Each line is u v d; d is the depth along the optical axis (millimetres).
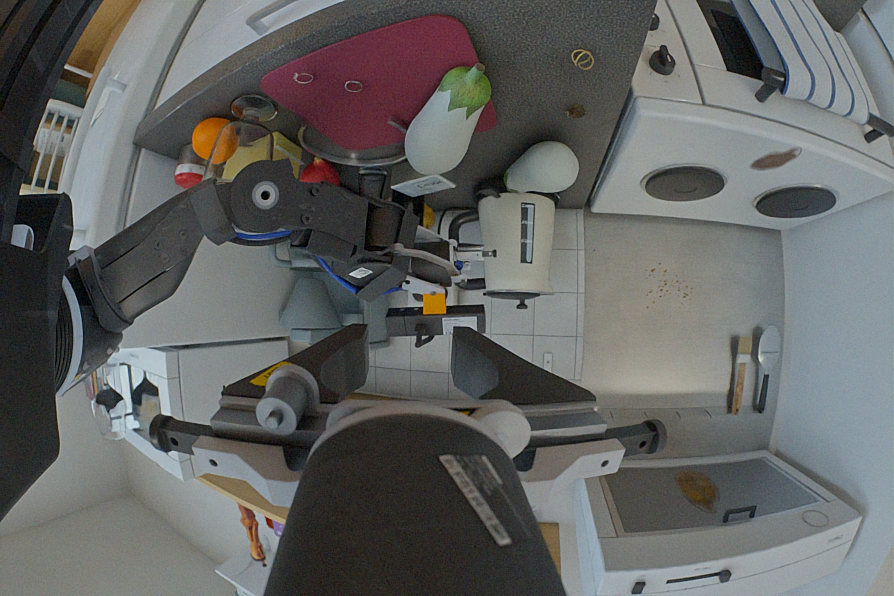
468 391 155
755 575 272
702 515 418
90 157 296
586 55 240
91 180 280
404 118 373
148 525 1143
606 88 286
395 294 828
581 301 724
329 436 66
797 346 565
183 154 350
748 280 621
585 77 274
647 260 688
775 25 180
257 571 843
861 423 306
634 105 305
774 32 183
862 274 333
